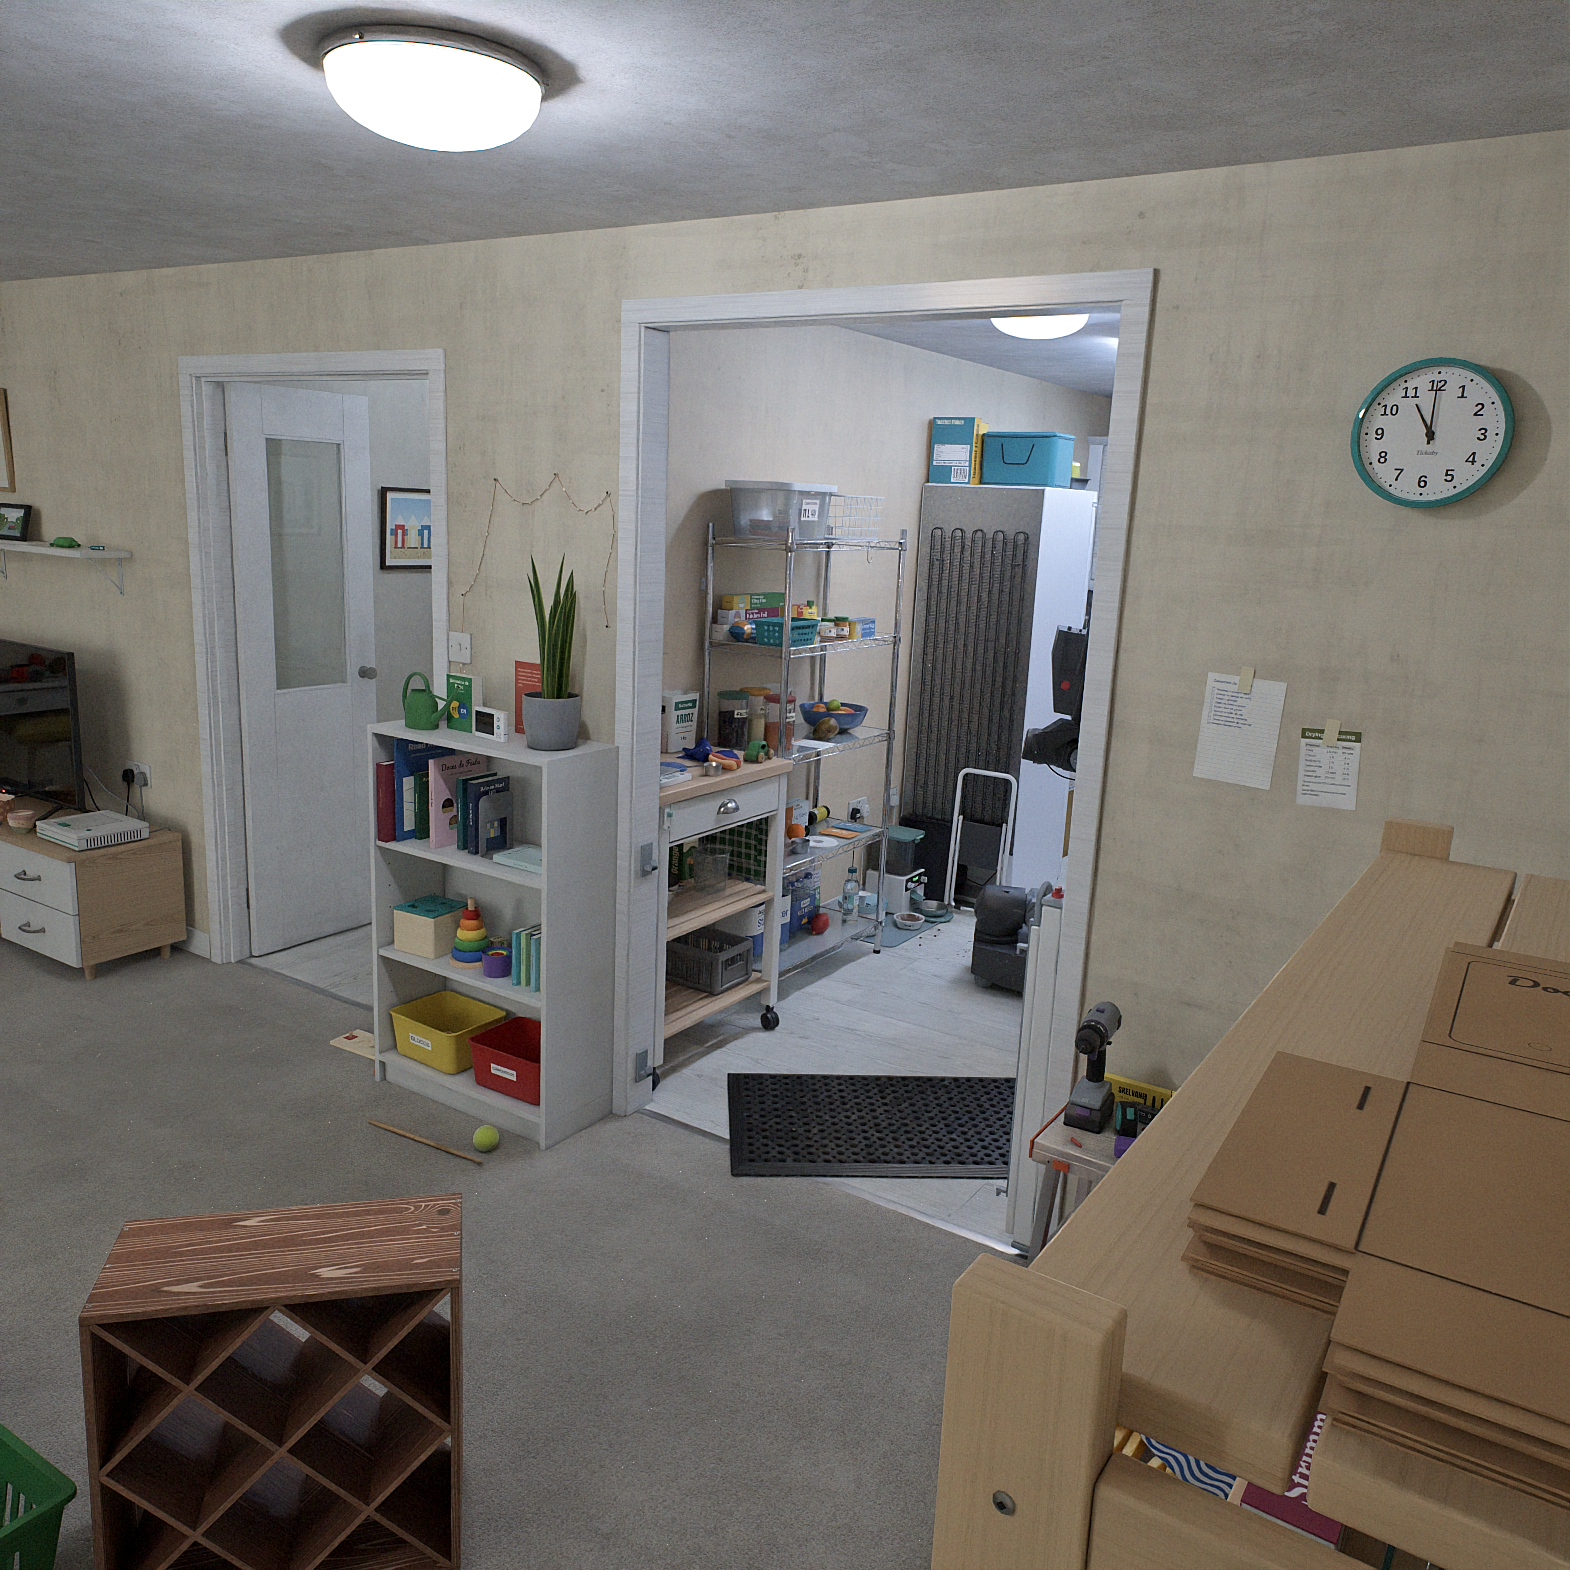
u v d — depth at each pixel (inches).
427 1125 137.00
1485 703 89.05
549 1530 84.82
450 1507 85.01
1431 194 86.29
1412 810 92.62
